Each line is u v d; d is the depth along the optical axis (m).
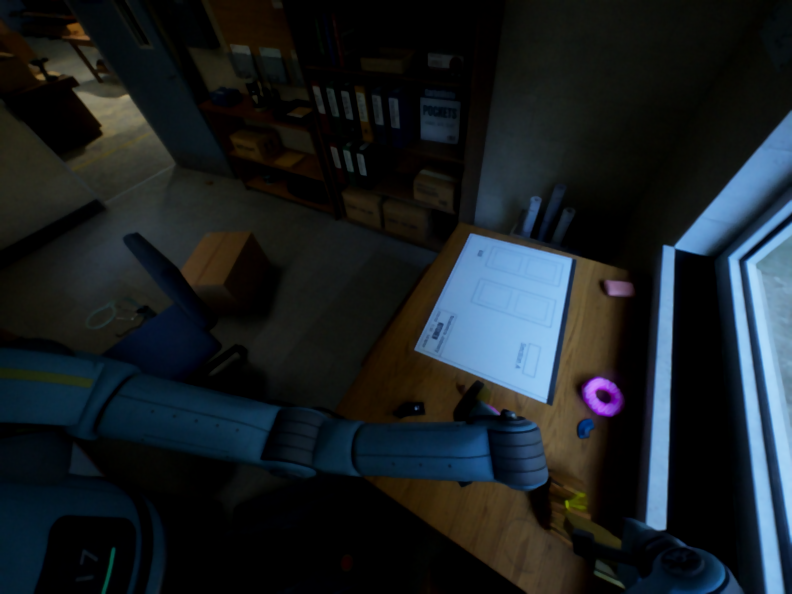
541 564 0.651
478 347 0.974
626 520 0.444
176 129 3.177
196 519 1.367
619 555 0.388
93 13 2.504
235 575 0.760
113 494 0.482
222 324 2.174
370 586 1.194
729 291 0.862
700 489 0.619
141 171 3.697
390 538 1.366
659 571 0.332
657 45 1.276
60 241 2.924
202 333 1.590
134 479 1.587
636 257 1.379
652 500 0.613
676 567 0.325
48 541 0.357
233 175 3.364
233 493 1.517
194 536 1.394
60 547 0.364
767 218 0.824
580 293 1.083
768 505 0.558
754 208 0.854
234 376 1.914
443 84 1.519
